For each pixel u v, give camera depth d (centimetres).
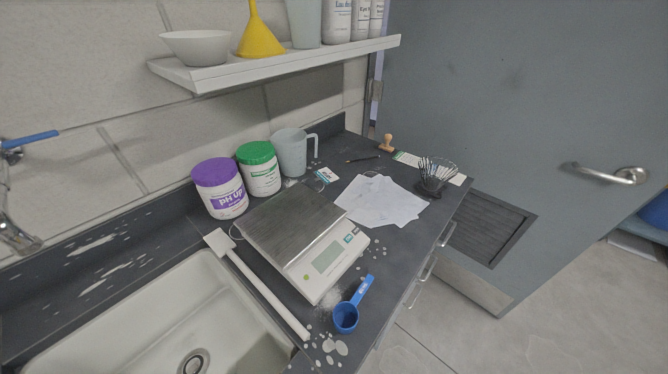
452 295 137.2
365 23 66.4
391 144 120.5
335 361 40.0
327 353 40.9
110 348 52.3
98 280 51.2
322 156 92.2
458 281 133.7
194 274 61.8
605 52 59.4
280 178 75.2
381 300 48.2
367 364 111.0
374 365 110.7
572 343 118.4
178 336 62.6
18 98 37.3
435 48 85.6
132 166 53.1
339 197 73.1
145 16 44.4
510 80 75.1
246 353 59.7
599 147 68.3
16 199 41.7
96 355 50.5
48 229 46.7
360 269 53.7
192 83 35.8
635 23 54.5
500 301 119.8
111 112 46.5
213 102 60.8
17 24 34.5
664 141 59.7
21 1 34.2
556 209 83.3
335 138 104.2
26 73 36.9
